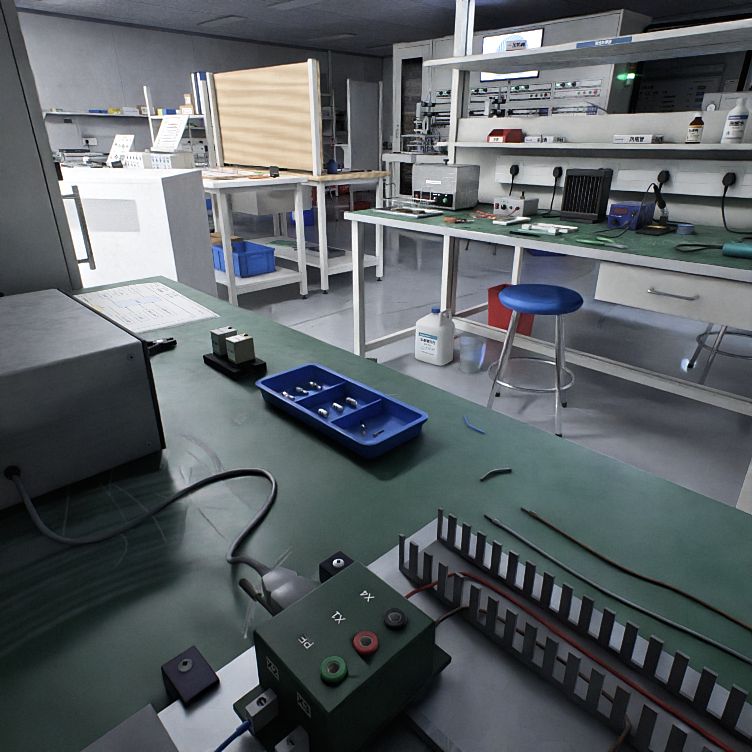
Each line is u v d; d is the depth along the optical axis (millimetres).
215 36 8507
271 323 892
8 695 308
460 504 459
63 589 376
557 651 315
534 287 2245
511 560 350
